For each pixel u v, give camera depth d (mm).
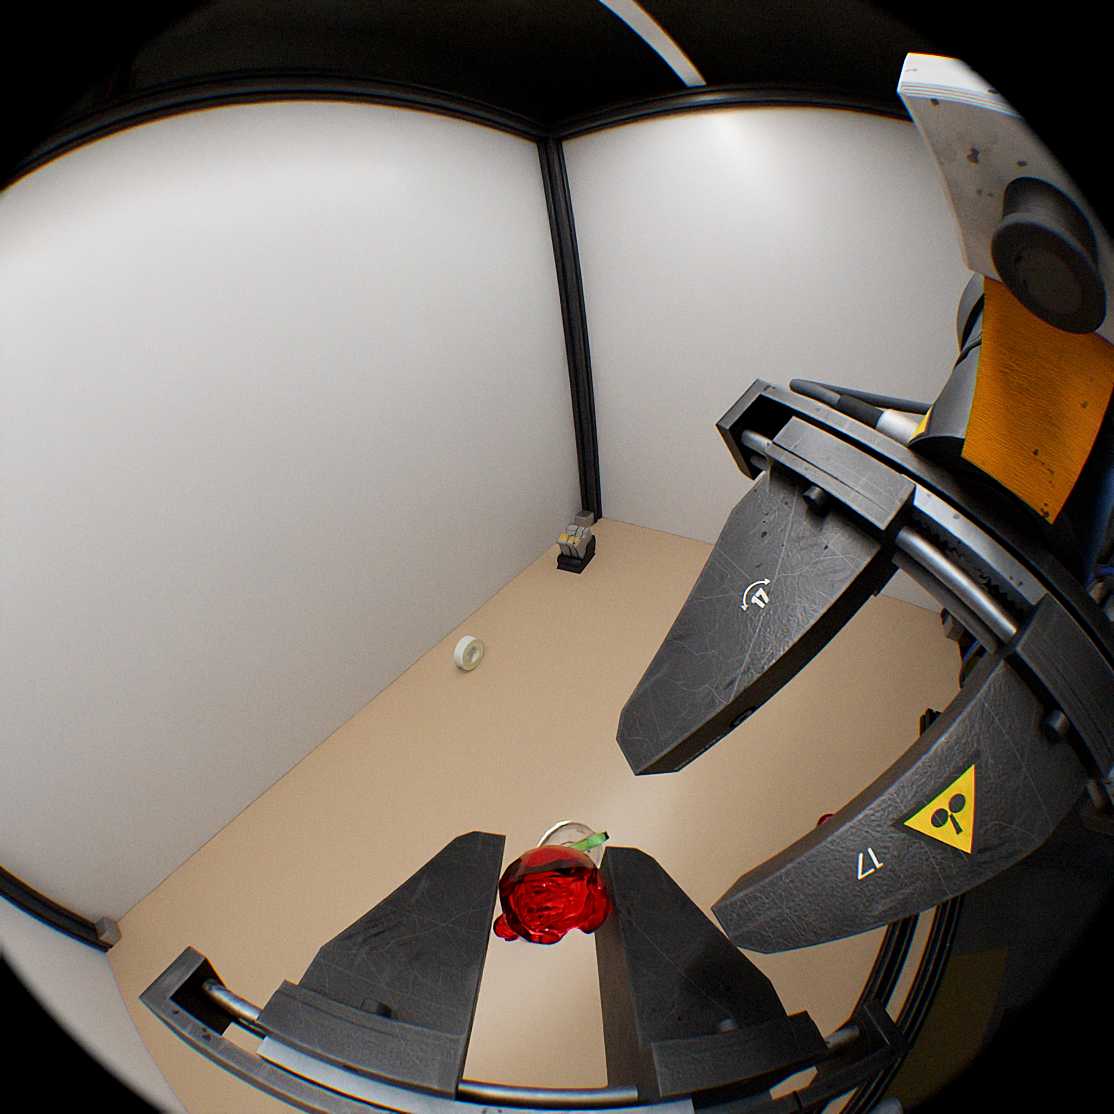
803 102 209
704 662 77
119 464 250
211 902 304
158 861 305
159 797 325
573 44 421
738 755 466
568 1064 176
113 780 264
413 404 549
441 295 514
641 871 90
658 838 396
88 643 246
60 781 189
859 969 175
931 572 54
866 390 490
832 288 429
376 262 411
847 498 61
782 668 72
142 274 188
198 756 382
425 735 569
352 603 562
